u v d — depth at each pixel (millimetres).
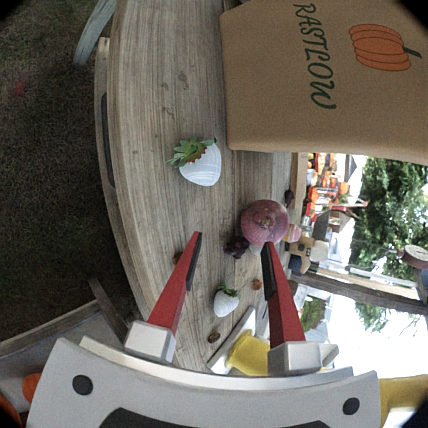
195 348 229
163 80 116
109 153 169
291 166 454
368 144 102
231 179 219
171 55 113
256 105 158
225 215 223
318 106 120
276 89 139
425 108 52
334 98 108
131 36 82
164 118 127
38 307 501
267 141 164
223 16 132
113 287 826
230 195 224
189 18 111
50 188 535
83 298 696
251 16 115
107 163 172
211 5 122
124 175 116
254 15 113
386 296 778
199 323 223
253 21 118
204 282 213
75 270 656
